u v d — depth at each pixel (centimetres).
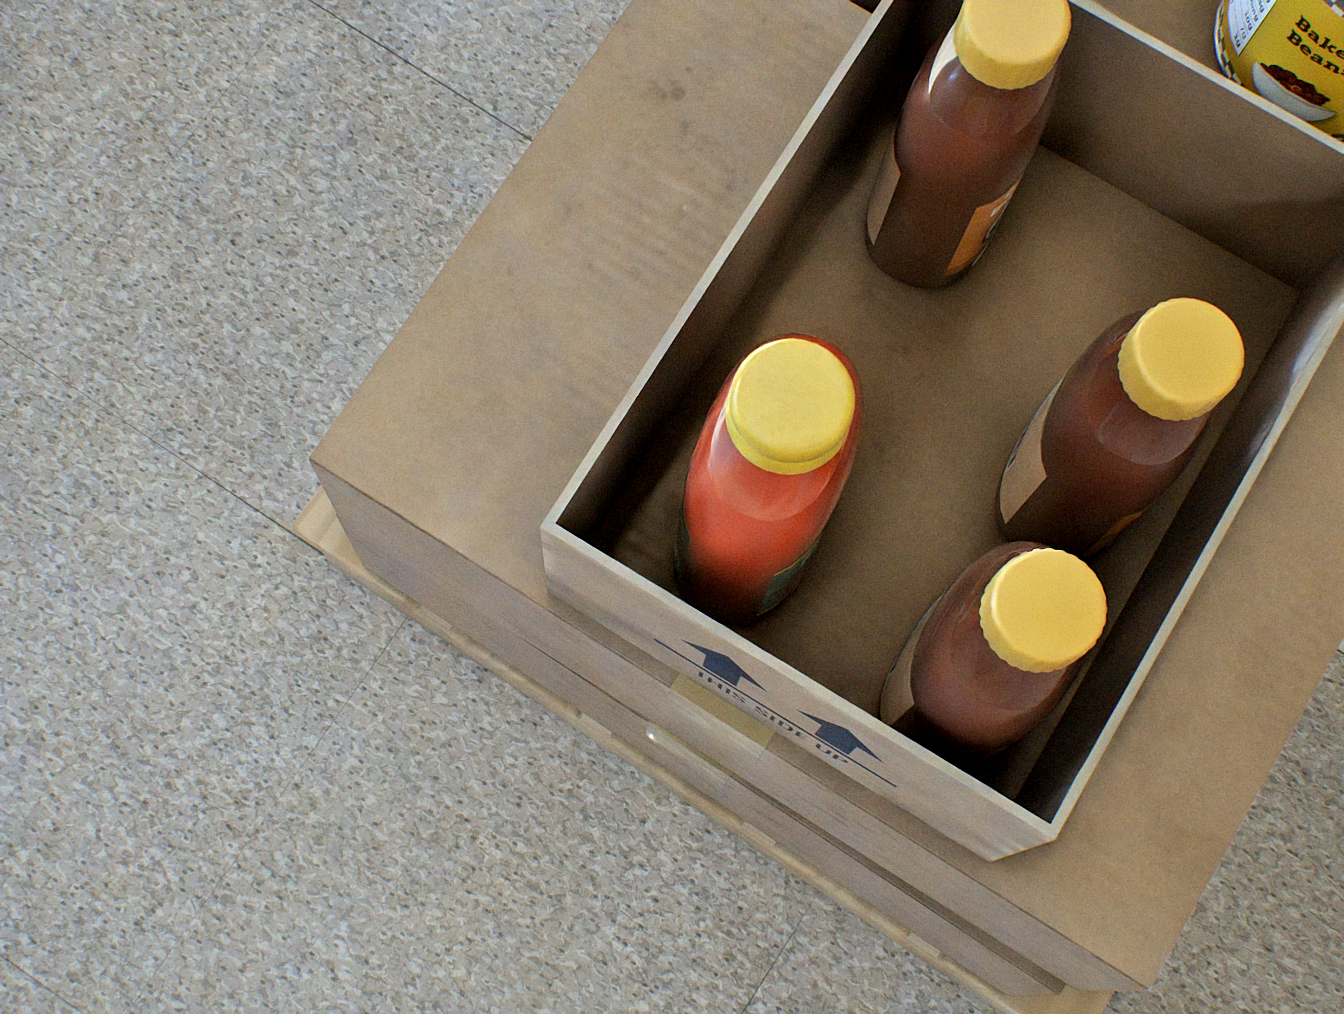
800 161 84.9
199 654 129.0
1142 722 89.7
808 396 70.8
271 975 124.3
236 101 138.4
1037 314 93.8
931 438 92.1
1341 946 126.8
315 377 133.8
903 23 90.9
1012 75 76.1
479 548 90.7
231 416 132.9
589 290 93.8
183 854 126.0
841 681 89.3
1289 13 88.9
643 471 91.3
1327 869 128.0
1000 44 75.3
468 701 128.8
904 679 80.3
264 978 124.3
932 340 93.3
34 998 123.6
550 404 92.4
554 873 126.4
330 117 138.3
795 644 89.6
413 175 137.5
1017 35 75.4
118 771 127.1
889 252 91.0
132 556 130.5
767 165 95.6
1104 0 97.8
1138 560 91.1
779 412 70.7
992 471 91.9
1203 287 94.4
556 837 126.9
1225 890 127.4
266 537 131.0
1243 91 83.1
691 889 126.4
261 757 127.6
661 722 100.7
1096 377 77.1
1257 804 128.8
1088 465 77.5
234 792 127.0
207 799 126.8
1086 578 70.4
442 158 137.8
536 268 94.0
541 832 127.0
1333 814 128.8
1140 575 90.9
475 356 92.9
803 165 86.4
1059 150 95.3
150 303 134.7
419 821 126.9
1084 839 88.4
